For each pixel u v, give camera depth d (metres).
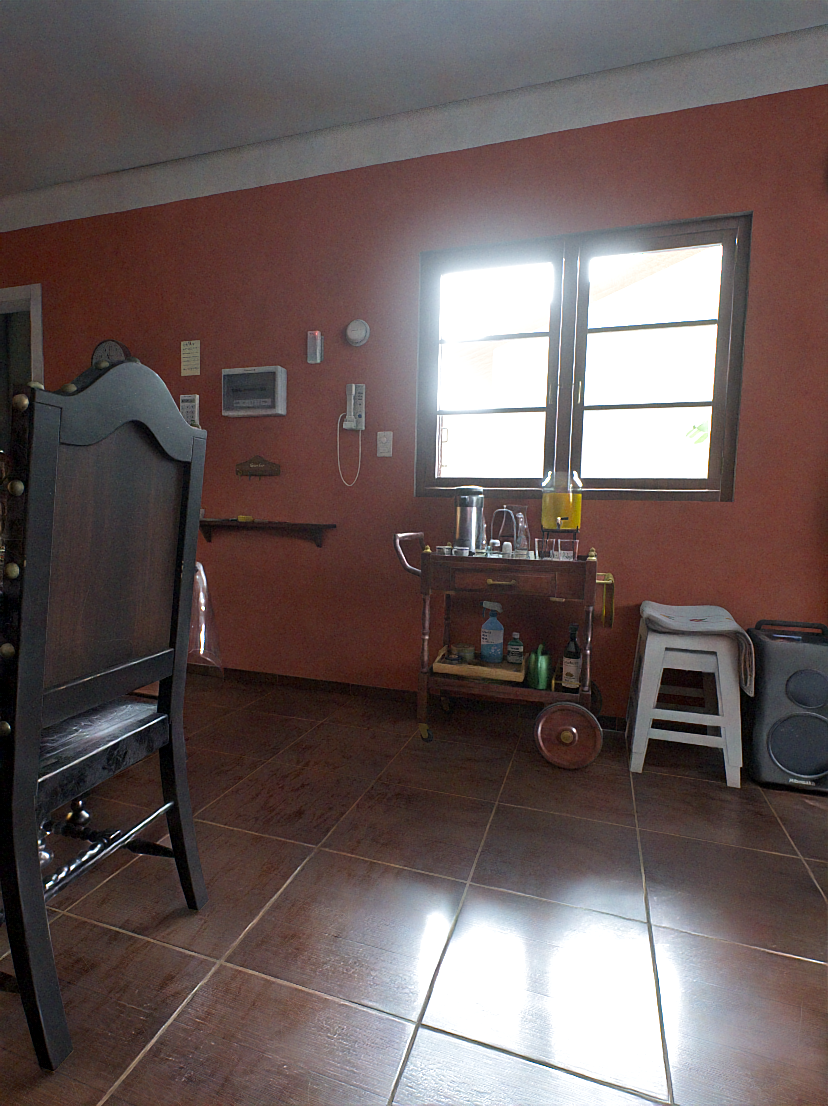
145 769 1.998
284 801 1.802
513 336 2.527
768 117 2.147
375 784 1.930
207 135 2.775
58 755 1.040
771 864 1.533
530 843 1.604
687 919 1.314
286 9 2.066
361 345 2.718
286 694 2.849
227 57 2.293
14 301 3.379
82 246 3.201
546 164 2.404
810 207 2.125
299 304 2.805
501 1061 0.961
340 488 2.802
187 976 1.120
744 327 2.236
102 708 1.264
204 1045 0.977
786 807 1.841
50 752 1.044
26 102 2.577
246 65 2.331
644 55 2.233
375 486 2.743
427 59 2.278
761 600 2.261
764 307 2.192
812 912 1.348
